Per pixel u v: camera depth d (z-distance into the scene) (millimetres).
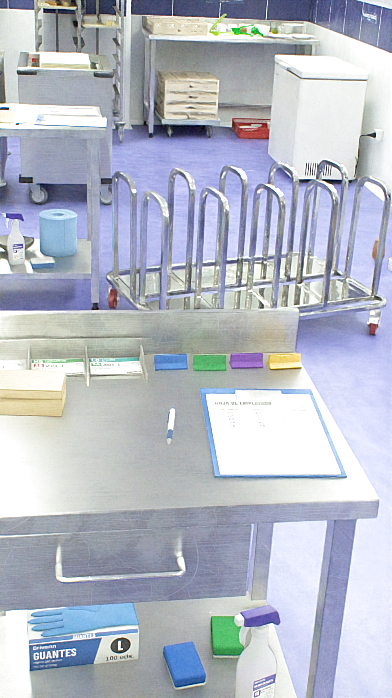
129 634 2033
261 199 6676
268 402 1817
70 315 1938
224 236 4010
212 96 8410
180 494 1512
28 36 8542
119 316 1956
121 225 5919
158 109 8745
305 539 2927
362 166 7352
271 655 1892
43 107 4618
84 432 1682
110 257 5334
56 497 1487
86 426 1702
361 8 7333
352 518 1539
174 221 6061
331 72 6825
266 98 9104
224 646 2073
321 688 1721
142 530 1495
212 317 1989
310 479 1574
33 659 2007
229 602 2256
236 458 1617
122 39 7851
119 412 1758
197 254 4285
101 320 1953
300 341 4360
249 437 1687
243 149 8197
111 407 1775
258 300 4367
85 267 4564
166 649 2054
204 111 8453
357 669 2420
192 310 1985
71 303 4653
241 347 2029
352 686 2365
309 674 1744
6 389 1703
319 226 6122
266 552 2213
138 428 1705
